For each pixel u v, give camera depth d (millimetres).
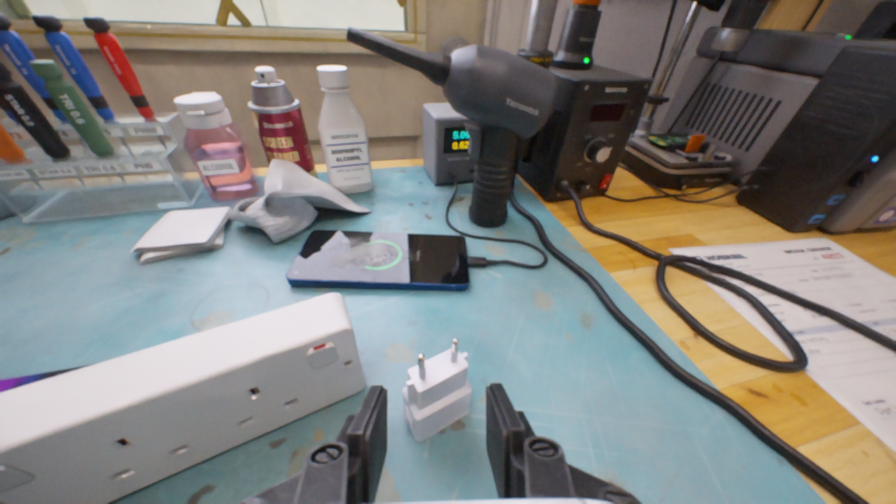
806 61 381
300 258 283
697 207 419
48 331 225
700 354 237
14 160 297
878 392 219
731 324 262
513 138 292
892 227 401
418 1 525
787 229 381
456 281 272
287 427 182
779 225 392
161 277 271
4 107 299
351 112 345
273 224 300
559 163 372
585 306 267
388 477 165
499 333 241
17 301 244
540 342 236
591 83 320
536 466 87
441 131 379
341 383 184
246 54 521
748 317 269
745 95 448
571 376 216
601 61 650
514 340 237
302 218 332
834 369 232
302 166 378
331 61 557
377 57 571
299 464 168
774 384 221
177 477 161
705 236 365
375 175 445
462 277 276
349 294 266
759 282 295
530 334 242
